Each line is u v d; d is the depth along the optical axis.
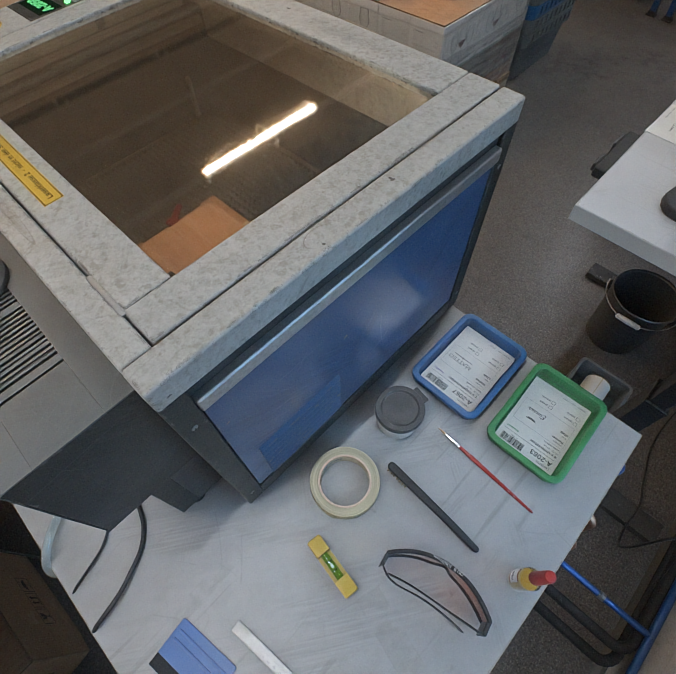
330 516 0.668
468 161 0.505
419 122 0.477
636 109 2.601
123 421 0.373
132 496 0.460
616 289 1.713
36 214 0.421
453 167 0.470
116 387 0.360
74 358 0.376
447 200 0.503
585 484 0.682
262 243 0.391
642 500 1.456
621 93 2.693
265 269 0.375
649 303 1.697
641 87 2.724
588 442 0.717
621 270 1.965
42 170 0.456
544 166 2.347
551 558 0.630
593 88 2.727
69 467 0.356
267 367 0.438
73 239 0.401
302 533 0.659
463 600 0.607
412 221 0.472
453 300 0.829
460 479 0.693
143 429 0.402
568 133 2.492
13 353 0.381
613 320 1.615
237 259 0.382
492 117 0.479
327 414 0.666
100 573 0.637
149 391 0.320
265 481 0.653
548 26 2.608
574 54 2.947
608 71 2.828
